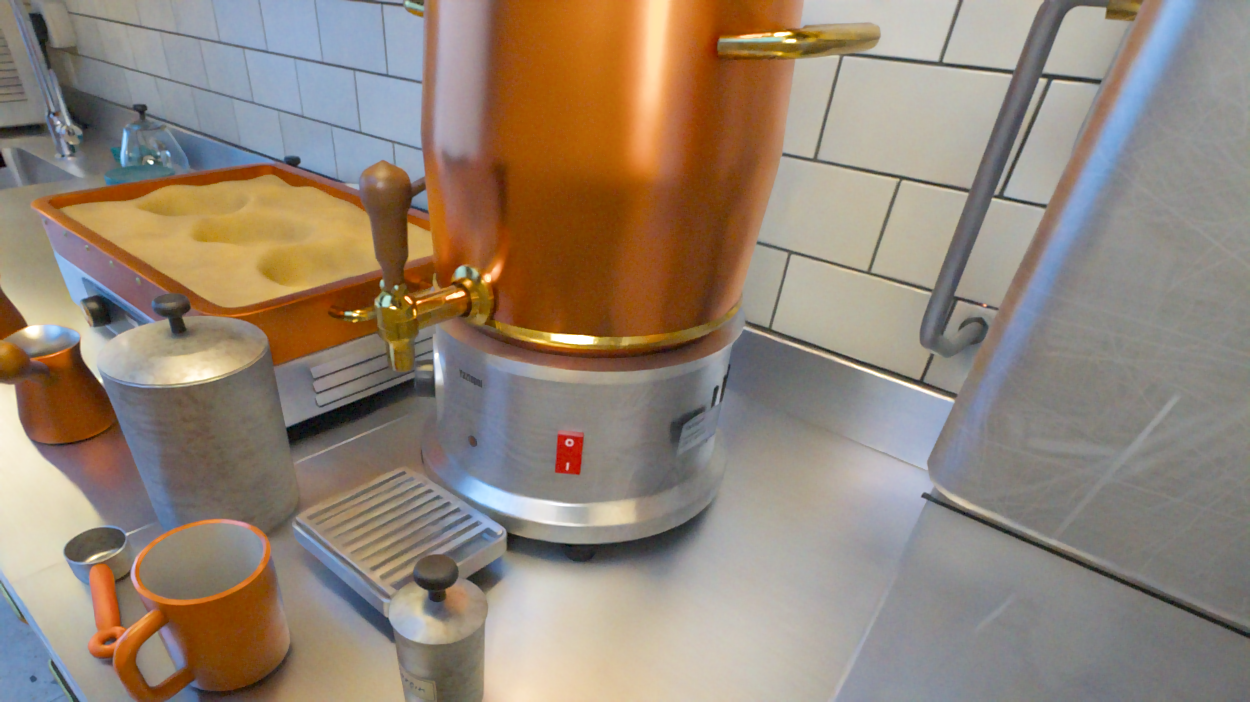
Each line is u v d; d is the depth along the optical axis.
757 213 0.442
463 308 0.448
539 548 0.553
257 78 1.129
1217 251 0.192
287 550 0.543
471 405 0.513
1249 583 0.219
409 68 0.889
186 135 1.362
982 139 0.521
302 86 1.056
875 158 0.574
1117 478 0.231
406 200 0.377
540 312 0.441
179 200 0.866
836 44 0.340
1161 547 0.231
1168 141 0.189
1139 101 0.191
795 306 0.676
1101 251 0.209
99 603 0.471
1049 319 0.225
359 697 0.440
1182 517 0.223
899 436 0.653
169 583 0.440
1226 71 0.177
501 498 0.533
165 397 0.459
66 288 0.928
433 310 0.432
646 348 0.458
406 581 0.494
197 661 0.417
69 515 0.569
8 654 1.623
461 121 0.399
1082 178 0.208
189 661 0.418
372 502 0.532
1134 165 0.196
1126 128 0.195
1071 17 0.460
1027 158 0.507
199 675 0.426
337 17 0.938
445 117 0.409
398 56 0.893
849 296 0.637
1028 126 0.500
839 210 0.610
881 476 0.642
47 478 0.606
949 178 0.545
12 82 1.565
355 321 0.606
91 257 0.715
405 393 0.736
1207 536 0.221
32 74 1.584
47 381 0.591
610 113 0.365
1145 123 0.191
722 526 0.580
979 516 0.286
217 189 0.875
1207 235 0.192
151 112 1.441
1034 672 0.299
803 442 0.683
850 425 0.681
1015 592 0.290
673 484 0.540
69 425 0.638
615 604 0.508
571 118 0.369
